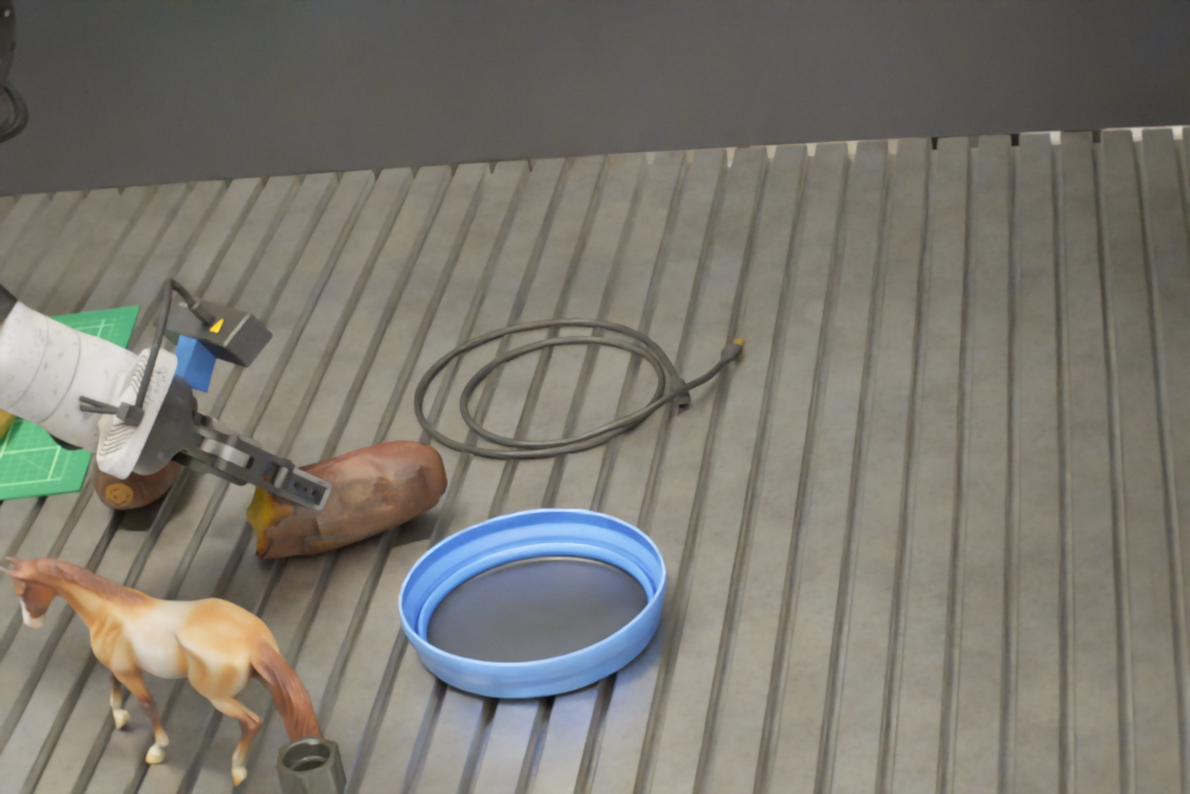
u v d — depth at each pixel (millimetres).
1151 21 2182
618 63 2285
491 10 2276
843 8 2223
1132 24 2186
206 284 2239
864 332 1988
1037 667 1591
